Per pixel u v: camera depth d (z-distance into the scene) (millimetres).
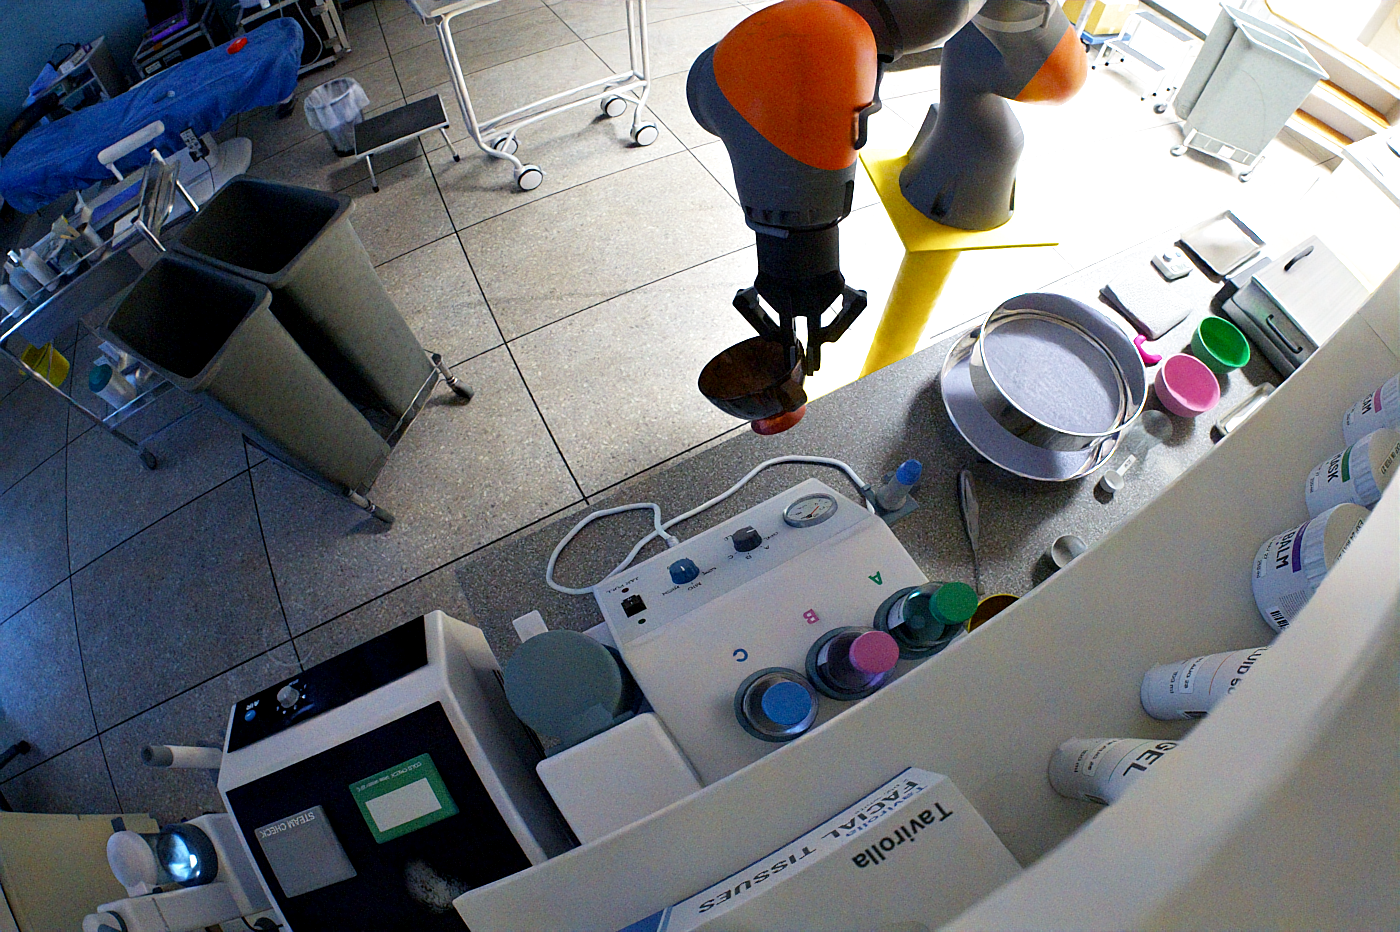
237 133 2564
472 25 3087
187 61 1957
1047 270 2362
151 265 1026
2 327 938
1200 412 970
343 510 1682
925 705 317
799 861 235
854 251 2309
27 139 1473
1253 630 345
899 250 2332
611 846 269
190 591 1481
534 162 2447
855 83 444
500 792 657
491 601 791
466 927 556
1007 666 330
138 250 1164
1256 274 1048
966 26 878
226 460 1705
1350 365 470
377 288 1358
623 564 826
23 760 1013
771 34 407
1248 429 421
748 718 605
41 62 1850
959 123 1024
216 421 1767
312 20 2532
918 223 1182
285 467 1607
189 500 1620
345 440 1434
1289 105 2375
